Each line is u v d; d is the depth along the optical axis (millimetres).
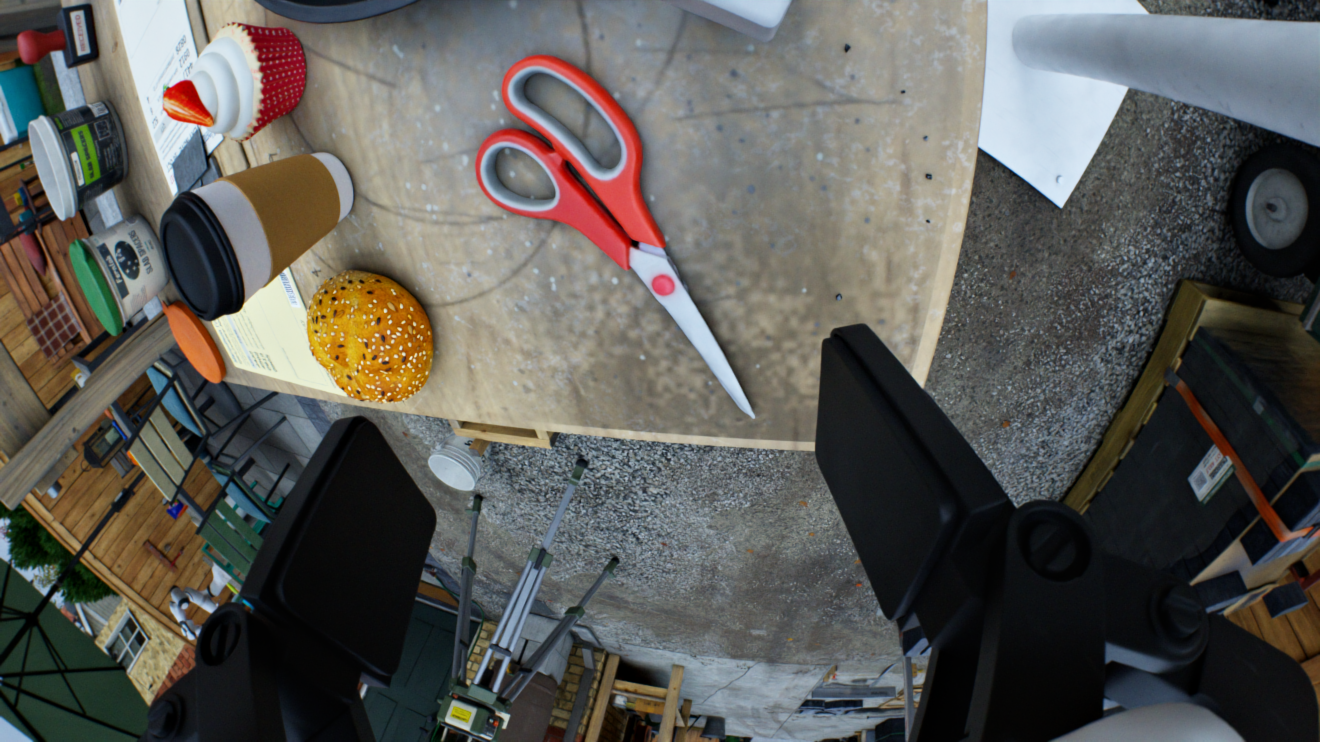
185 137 202
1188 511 628
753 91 158
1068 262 811
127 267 251
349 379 249
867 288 198
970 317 963
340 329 223
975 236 849
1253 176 434
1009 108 660
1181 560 610
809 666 2600
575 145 176
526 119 170
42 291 1375
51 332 1481
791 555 1713
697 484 1534
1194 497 616
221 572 2347
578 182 189
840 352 65
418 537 77
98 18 134
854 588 1819
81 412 261
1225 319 610
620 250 200
